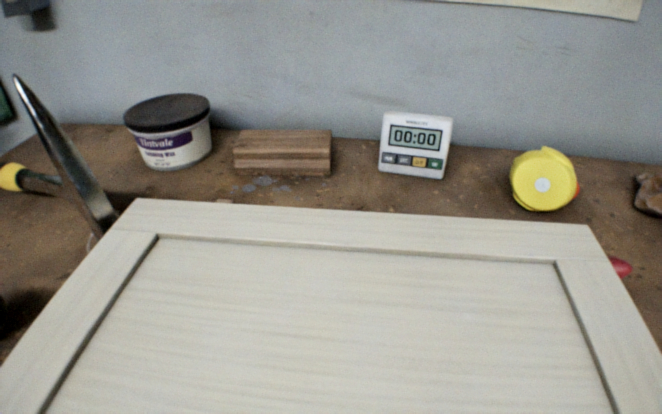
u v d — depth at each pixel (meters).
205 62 0.548
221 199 0.409
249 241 0.330
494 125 0.540
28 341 0.238
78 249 0.370
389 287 0.291
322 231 0.336
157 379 0.228
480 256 0.314
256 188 0.460
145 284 0.292
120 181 0.475
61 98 0.620
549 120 0.522
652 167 0.509
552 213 0.420
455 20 0.466
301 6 0.484
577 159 0.523
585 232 0.334
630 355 0.232
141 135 0.461
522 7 0.443
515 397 0.220
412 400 0.220
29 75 0.600
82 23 0.534
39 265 0.350
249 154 0.471
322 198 0.443
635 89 0.474
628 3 0.413
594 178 0.482
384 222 0.346
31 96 0.298
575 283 0.285
